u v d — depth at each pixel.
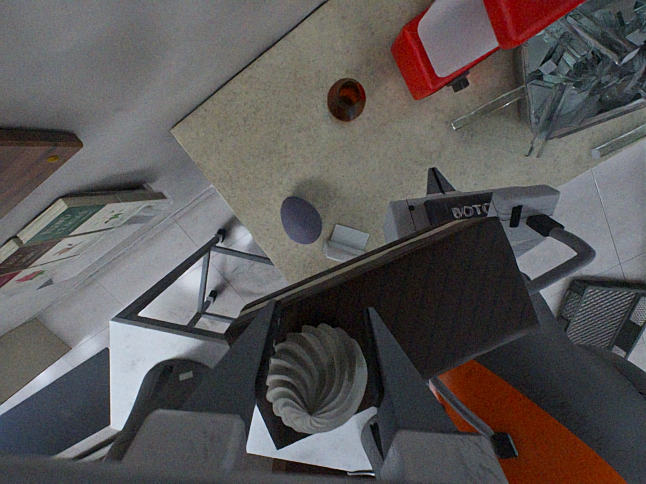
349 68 0.362
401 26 0.346
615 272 1.393
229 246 1.362
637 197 1.260
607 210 1.282
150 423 0.051
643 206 1.274
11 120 0.204
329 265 0.462
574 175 0.408
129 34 0.200
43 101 0.206
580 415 0.163
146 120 0.330
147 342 0.657
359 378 0.089
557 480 0.153
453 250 0.105
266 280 1.426
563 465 0.155
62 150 0.248
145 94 0.280
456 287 0.106
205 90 0.355
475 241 0.106
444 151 0.397
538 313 0.204
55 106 0.218
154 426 0.050
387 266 0.104
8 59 0.162
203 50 0.274
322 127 0.388
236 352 0.071
